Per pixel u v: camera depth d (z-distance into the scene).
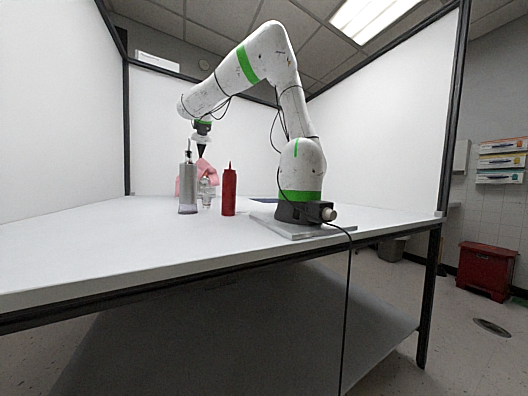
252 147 1.662
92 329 0.719
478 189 1.585
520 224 1.387
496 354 0.895
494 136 1.509
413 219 0.656
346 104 1.226
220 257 0.258
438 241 0.759
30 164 0.450
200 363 0.600
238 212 0.659
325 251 0.392
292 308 0.888
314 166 0.429
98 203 0.759
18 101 0.415
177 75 1.282
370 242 0.482
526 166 1.365
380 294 1.370
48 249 0.256
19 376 0.715
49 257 0.231
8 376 0.713
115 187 1.023
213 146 1.481
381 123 1.009
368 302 0.958
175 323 0.766
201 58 1.859
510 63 1.437
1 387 0.675
